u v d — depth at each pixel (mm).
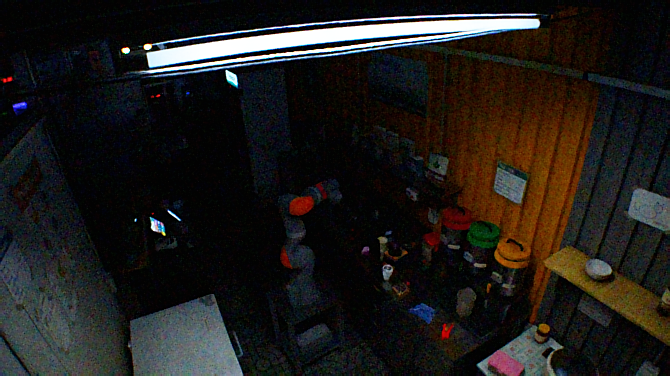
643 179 1392
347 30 779
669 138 1270
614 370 1687
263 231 4688
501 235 2287
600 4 1151
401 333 2420
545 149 1842
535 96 1787
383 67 2914
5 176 1190
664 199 1325
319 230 4339
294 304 2642
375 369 2824
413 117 2760
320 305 2631
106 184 6270
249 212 5127
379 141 2924
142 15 583
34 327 1095
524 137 1944
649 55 1240
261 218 4969
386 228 2980
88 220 5161
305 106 4610
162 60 635
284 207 2349
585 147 1631
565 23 1542
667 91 1201
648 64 1254
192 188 4987
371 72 3087
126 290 3778
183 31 621
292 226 2407
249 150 4632
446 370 2020
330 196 2648
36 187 1478
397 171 2767
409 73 2648
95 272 2074
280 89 4493
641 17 1237
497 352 1910
